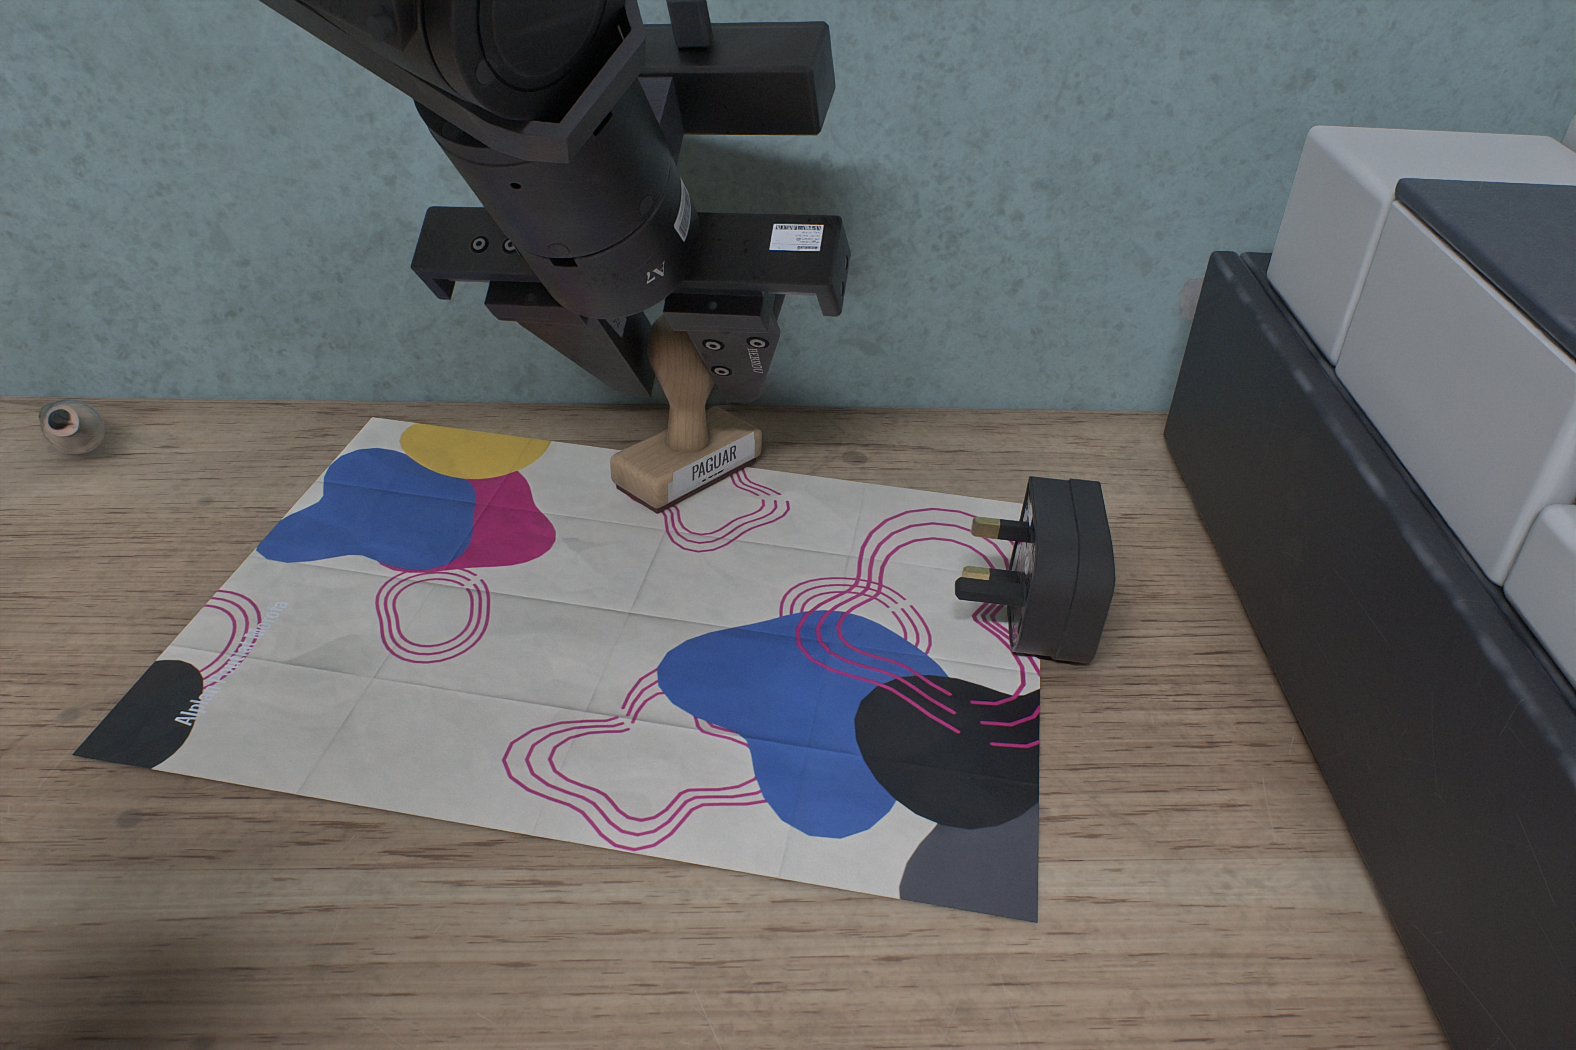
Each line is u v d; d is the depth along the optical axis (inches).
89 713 15.51
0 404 21.43
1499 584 12.66
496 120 11.71
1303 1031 12.60
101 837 13.95
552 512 19.41
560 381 22.20
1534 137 17.32
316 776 14.77
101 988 12.41
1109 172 20.38
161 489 19.55
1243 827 14.79
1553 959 10.77
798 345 22.00
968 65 19.25
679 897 13.62
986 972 13.01
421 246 16.78
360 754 15.08
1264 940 13.48
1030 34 19.02
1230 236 21.16
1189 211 20.85
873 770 15.23
